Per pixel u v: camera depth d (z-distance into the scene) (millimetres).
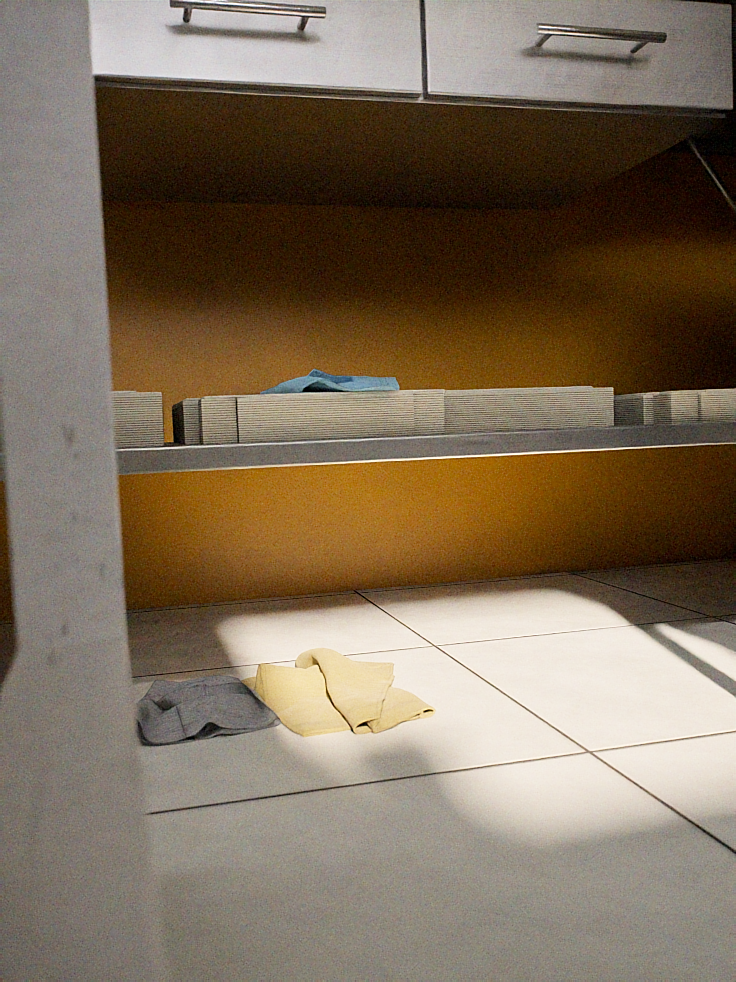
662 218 1882
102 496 406
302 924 582
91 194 398
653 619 1407
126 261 1622
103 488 406
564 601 1573
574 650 1239
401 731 940
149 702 1040
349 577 1758
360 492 1754
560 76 1122
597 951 539
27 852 202
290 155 1292
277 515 1716
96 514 406
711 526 1953
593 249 1847
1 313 391
